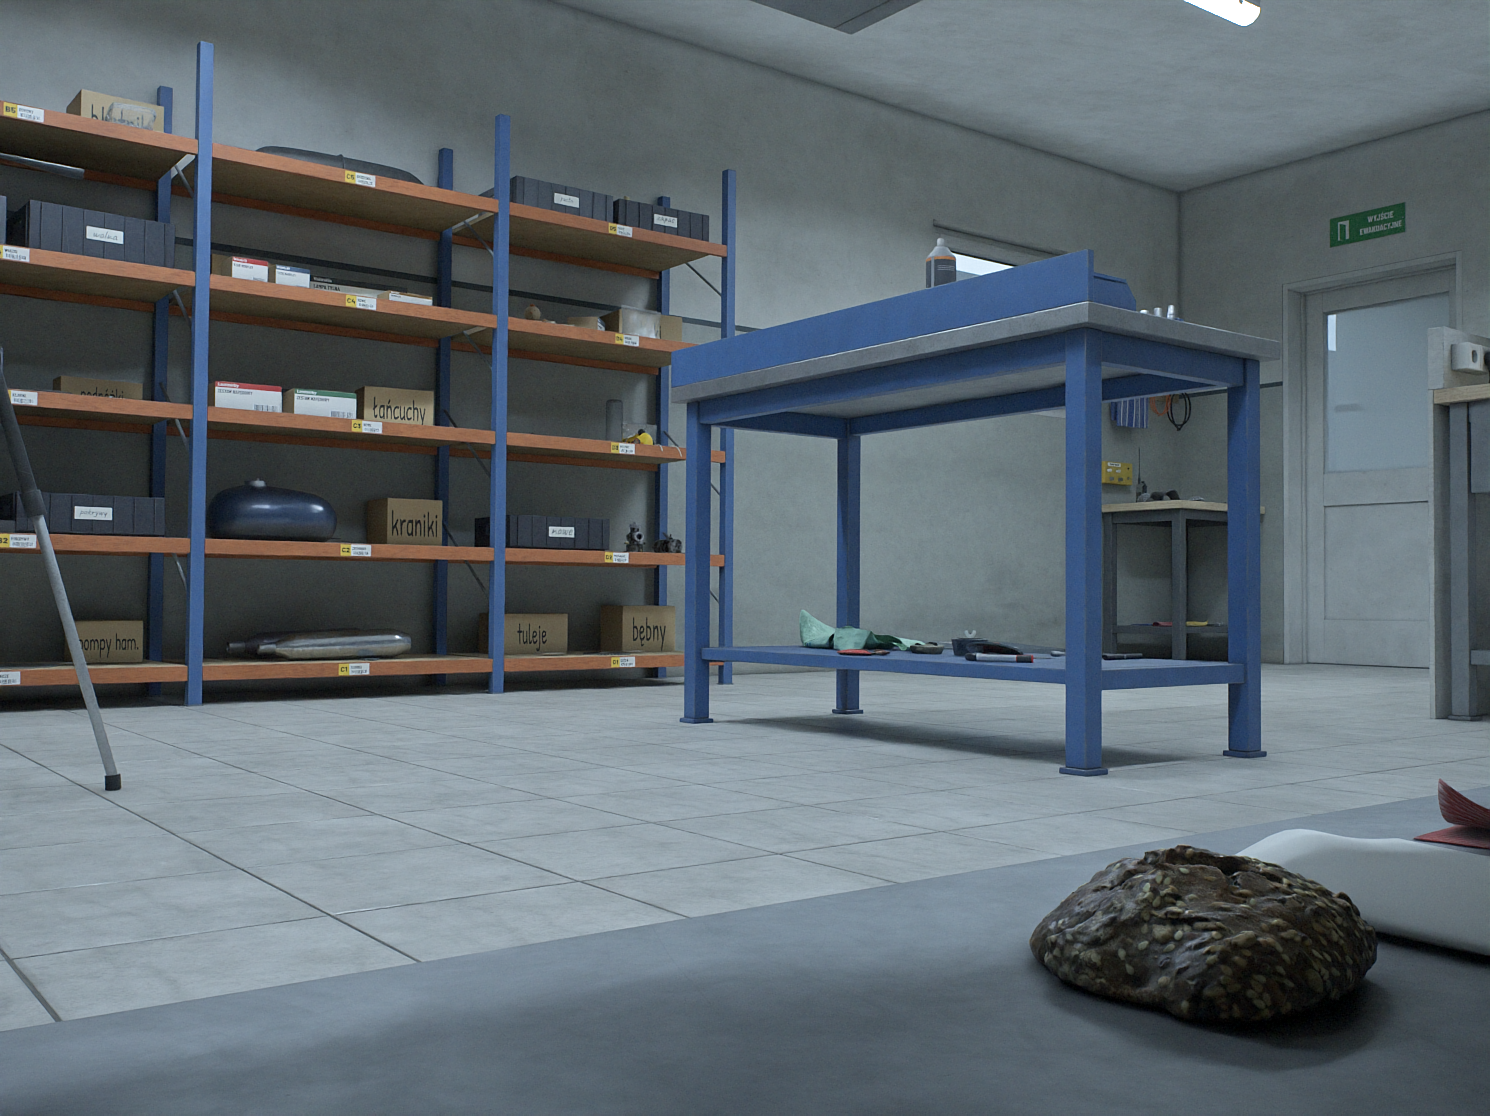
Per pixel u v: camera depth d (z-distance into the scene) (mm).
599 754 2902
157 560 4451
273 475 4746
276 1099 364
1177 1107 363
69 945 1298
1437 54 5905
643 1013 442
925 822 2050
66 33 4374
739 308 5987
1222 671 2889
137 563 4473
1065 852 1814
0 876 1611
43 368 4316
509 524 4802
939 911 589
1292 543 7361
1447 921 531
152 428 4462
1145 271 7734
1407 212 6864
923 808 2186
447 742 3118
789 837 1913
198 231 4107
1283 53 5906
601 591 5536
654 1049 407
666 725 3570
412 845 1830
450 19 5182
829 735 3340
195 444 4090
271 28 4771
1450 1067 396
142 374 4493
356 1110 357
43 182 4326
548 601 5389
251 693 4612
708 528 3670
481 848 1817
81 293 4340
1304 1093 374
